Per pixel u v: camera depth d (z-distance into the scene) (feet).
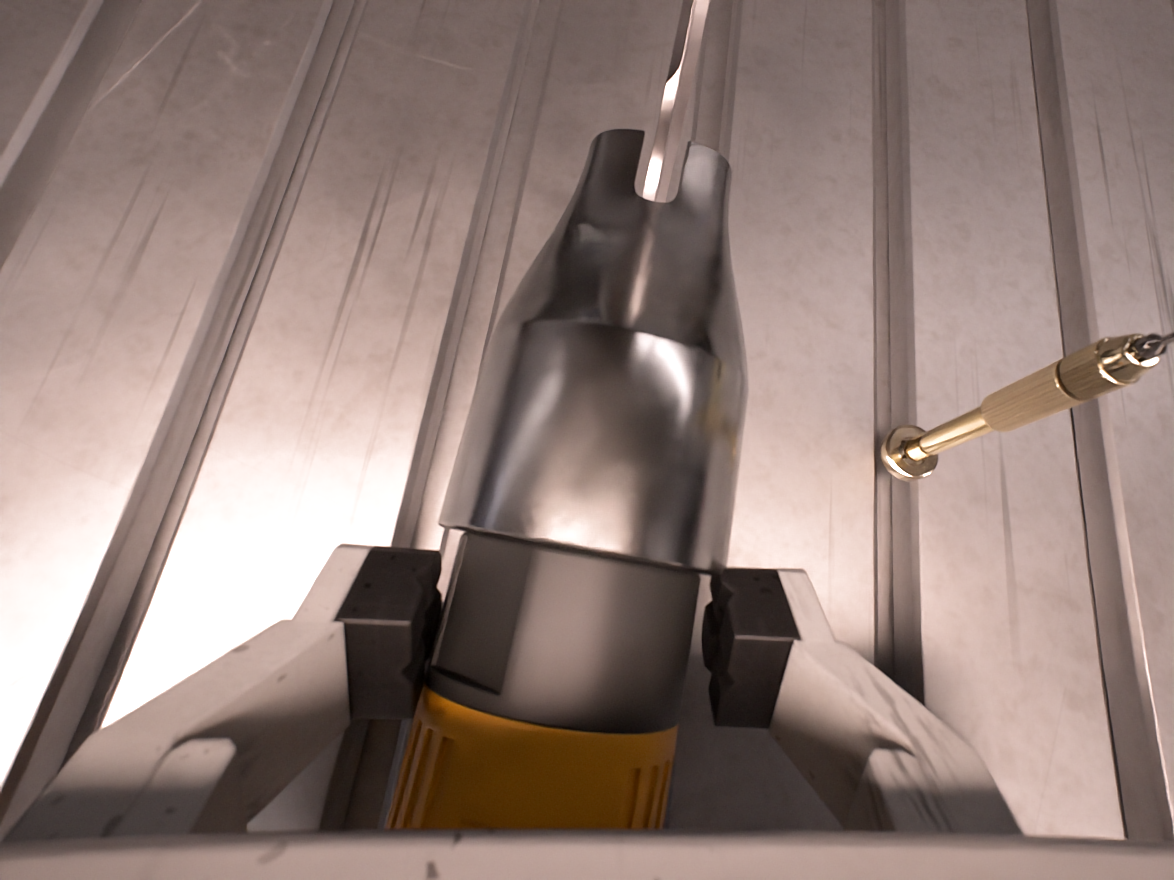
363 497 0.445
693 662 0.437
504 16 0.600
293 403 0.460
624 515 0.291
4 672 0.389
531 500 0.292
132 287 0.473
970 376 0.537
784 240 0.557
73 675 0.401
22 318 0.456
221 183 0.509
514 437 0.306
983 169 0.612
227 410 0.453
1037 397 0.344
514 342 0.329
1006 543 0.493
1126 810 0.472
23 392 0.441
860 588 0.467
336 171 0.525
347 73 0.558
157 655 0.400
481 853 0.173
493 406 0.322
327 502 0.441
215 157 0.516
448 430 0.507
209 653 0.404
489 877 0.167
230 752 0.212
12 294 0.461
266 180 0.521
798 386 0.514
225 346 0.499
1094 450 0.546
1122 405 0.546
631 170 0.393
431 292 0.501
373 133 0.541
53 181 0.492
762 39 0.631
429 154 0.541
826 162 0.591
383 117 0.548
